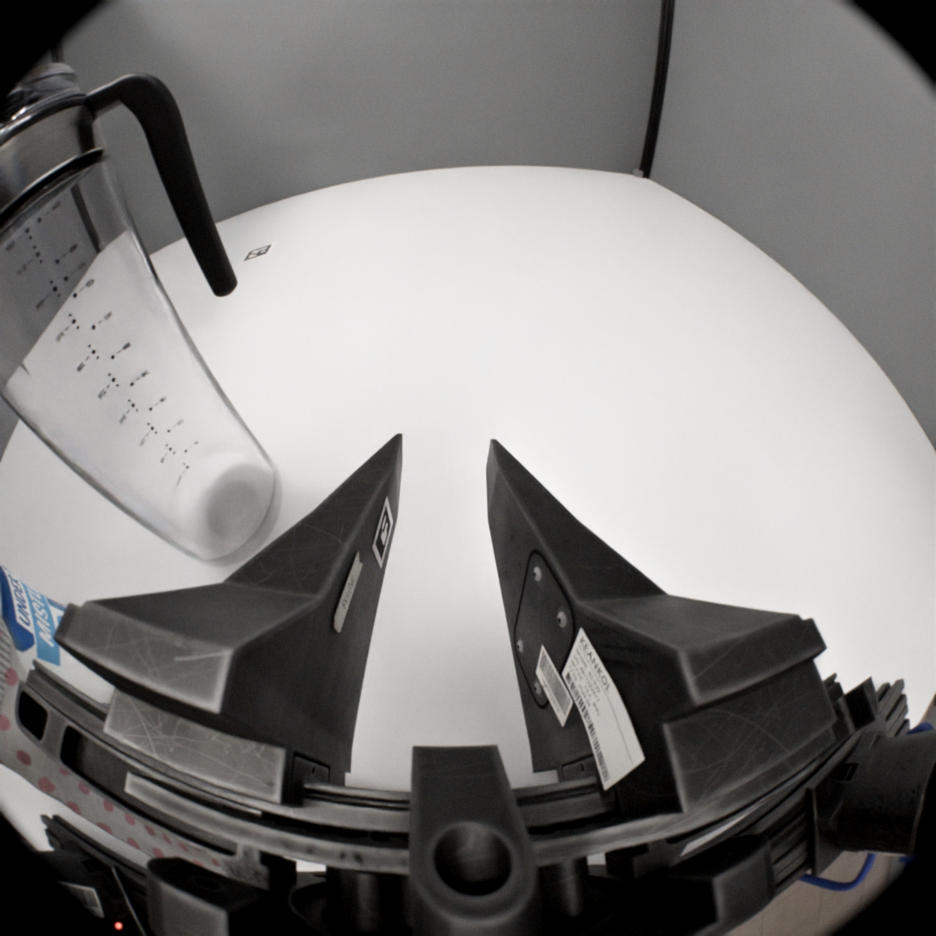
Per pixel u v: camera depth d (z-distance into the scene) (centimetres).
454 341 24.4
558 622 5.3
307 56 30.3
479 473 18.6
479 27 32.1
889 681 9.3
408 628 14.4
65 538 15.2
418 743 11.6
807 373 24.2
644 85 42.7
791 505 17.0
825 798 5.6
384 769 10.9
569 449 19.4
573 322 25.8
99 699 6.5
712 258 36.1
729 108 31.8
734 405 21.5
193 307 30.6
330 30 27.0
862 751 5.9
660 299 28.6
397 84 40.3
